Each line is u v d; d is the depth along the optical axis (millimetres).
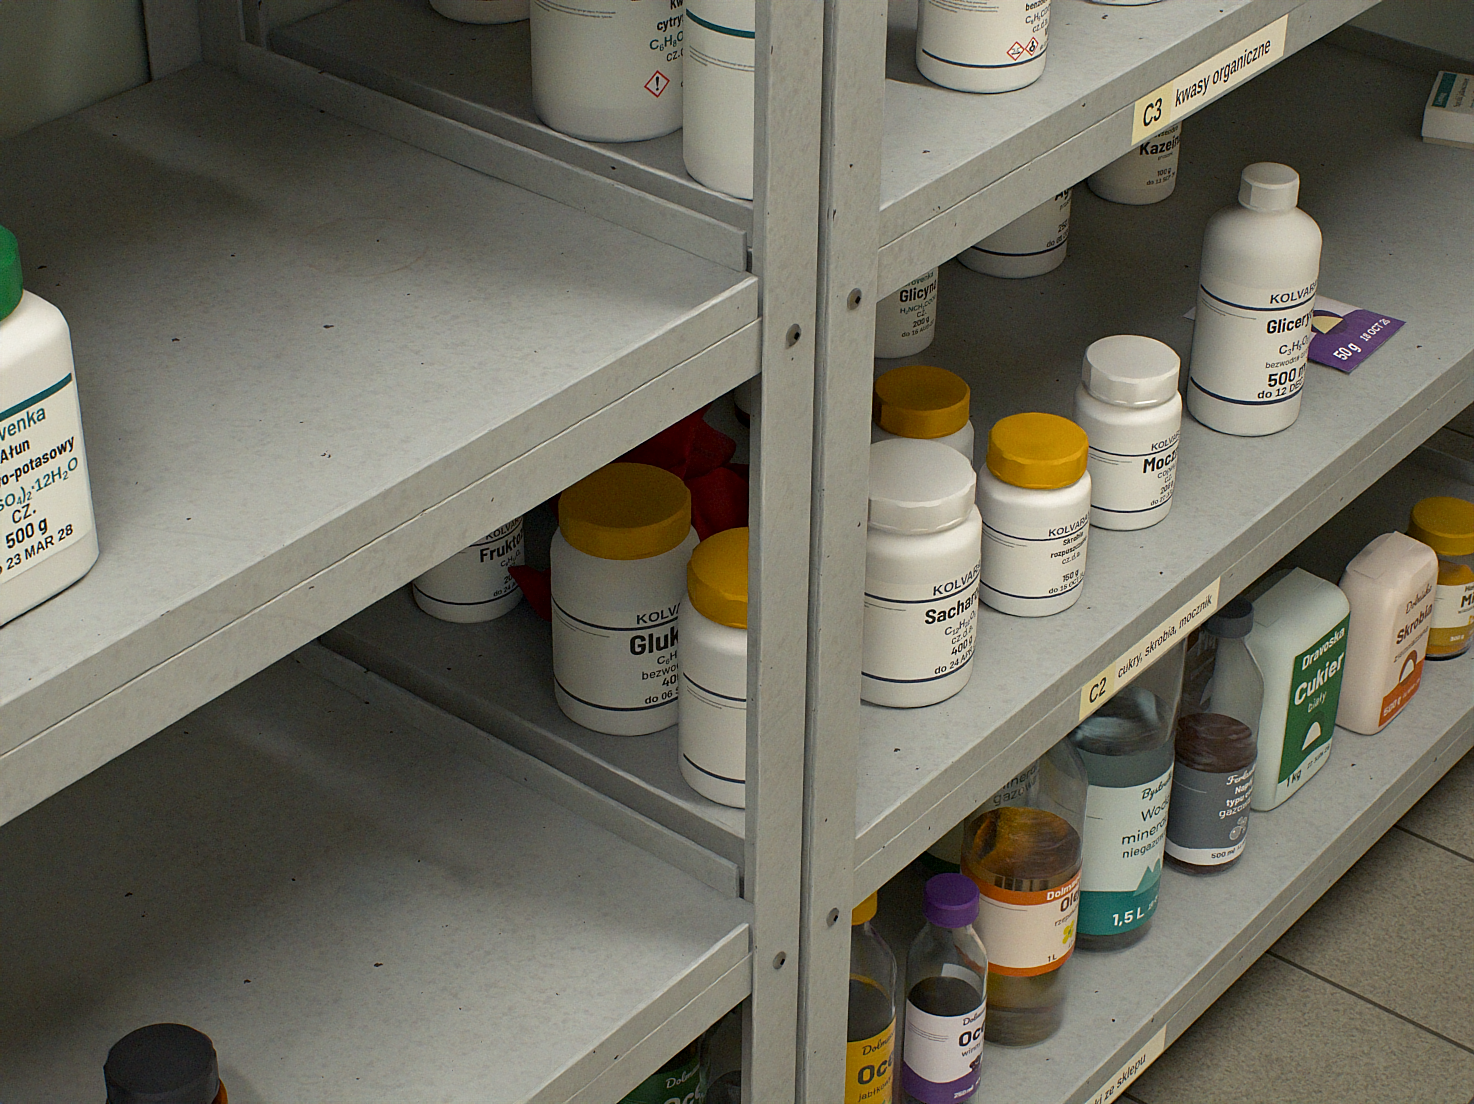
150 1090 1216
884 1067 1738
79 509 1046
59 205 1325
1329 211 2144
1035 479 1639
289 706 1607
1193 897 2033
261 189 1341
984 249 2037
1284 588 2081
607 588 1530
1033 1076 1879
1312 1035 2105
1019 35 1424
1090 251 2085
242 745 1576
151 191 1338
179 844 1503
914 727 1596
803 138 1210
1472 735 2221
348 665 1607
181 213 1319
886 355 1944
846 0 1198
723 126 1316
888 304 1922
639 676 1560
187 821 1520
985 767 1570
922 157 1377
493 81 1447
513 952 1434
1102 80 1406
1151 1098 2048
